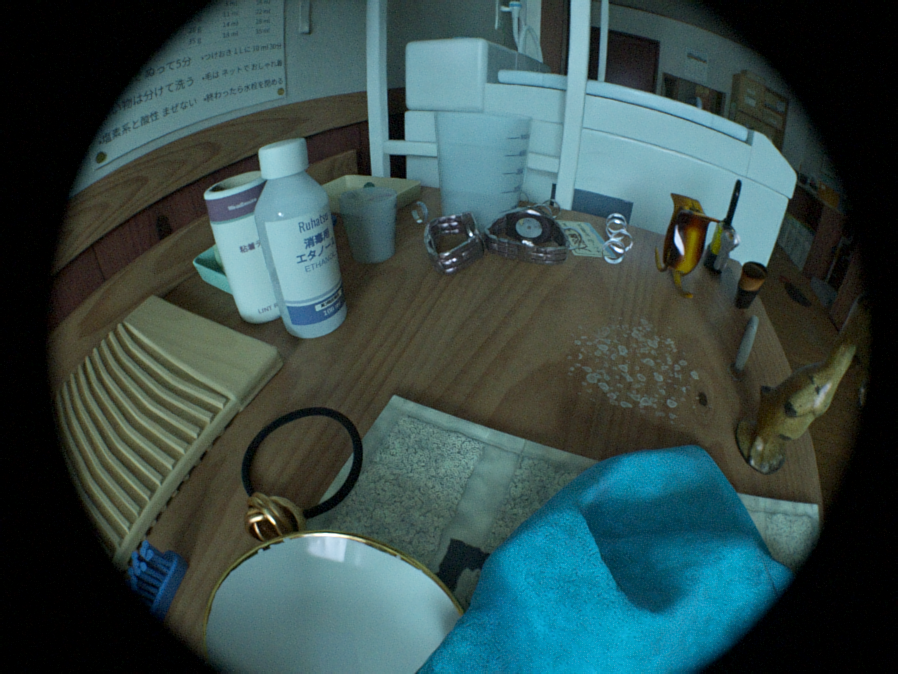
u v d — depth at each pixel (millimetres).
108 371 170
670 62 2840
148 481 118
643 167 406
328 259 202
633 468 133
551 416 181
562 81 388
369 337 226
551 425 176
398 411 176
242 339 198
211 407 160
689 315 254
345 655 82
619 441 167
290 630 86
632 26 2742
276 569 100
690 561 91
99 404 147
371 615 96
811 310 1879
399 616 96
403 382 198
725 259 287
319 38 337
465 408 185
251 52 259
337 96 402
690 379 200
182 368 179
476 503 140
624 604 76
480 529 130
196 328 205
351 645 86
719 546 93
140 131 187
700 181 378
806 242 2321
